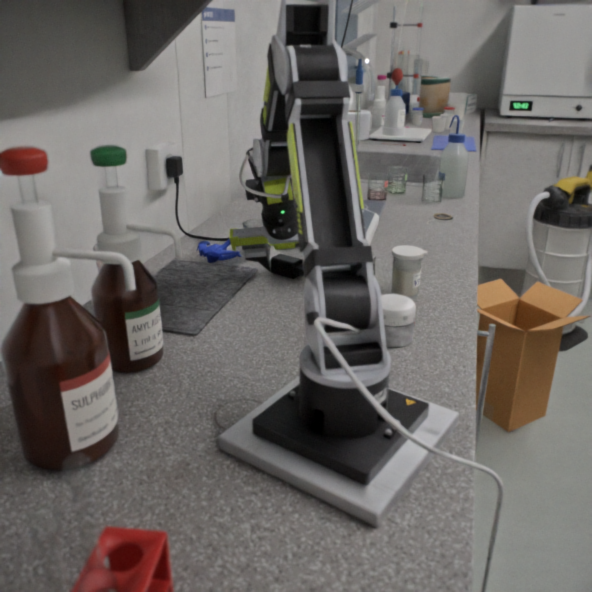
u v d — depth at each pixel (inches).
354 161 25.30
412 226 54.06
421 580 19.24
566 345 107.15
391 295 33.90
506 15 130.47
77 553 20.22
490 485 75.02
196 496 22.70
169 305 38.07
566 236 101.11
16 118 33.79
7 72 32.75
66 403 22.66
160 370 31.11
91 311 37.63
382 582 19.17
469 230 52.99
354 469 22.30
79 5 37.95
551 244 102.76
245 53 65.85
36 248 21.43
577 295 106.15
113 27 41.71
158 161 47.67
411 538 20.83
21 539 20.77
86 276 41.93
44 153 20.72
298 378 29.12
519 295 128.93
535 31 113.13
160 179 48.26
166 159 48.56
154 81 47.85
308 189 26.02
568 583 61.72
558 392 94.34
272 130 34.31
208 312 37.13
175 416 27.40
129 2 42.25
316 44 28.50
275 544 20.58
